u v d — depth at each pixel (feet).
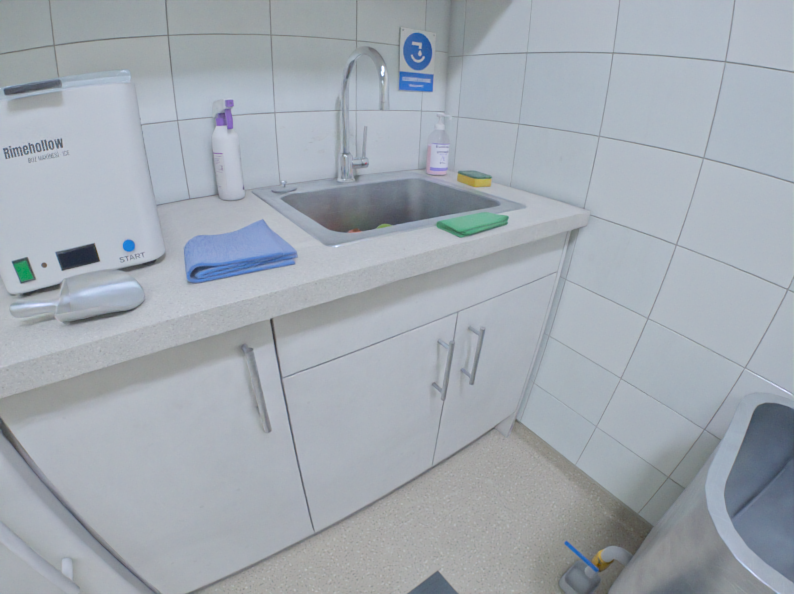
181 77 2.433
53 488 1.497
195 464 1.802
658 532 1.835
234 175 2.705
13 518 1.216
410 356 2.445
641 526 2.989
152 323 1.267
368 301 2.019
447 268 2.278
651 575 1.492
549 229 2.547
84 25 1.893
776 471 1.721
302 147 3.242
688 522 1.364
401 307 2.190
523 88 3.047
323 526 2.814
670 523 1.645
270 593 2.673
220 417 1.774
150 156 2.555
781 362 1.833
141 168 1.501
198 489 1.884
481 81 3.402
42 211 1.292
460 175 3.501
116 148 1.379
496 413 3.745
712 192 2.032
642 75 2.183
